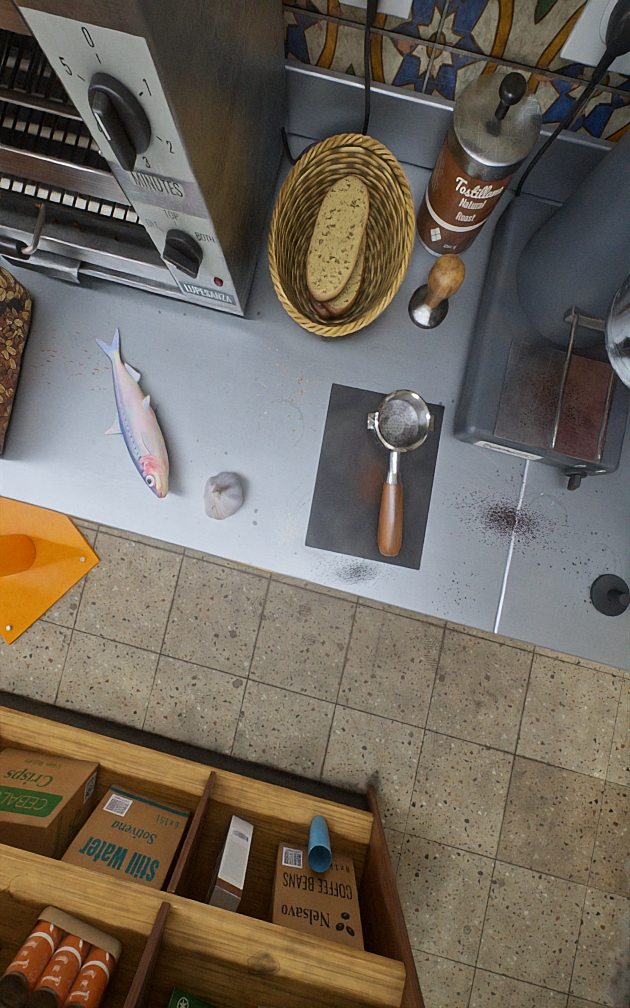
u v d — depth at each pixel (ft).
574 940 4.123
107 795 3.673
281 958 2.544
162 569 4.351
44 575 4.311
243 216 1.164
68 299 1.480
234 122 0.947
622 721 4.245
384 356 1.464
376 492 1.415
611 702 4.257
